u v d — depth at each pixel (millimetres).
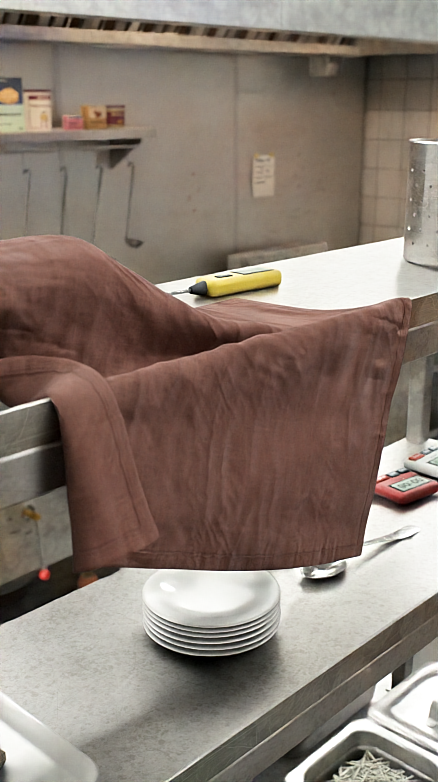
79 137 3346
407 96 4724
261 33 3910
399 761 1224
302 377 658
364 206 5052
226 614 840
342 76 4730
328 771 1210
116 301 592
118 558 510
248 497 635
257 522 650
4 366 541
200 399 585
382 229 5005
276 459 652
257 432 636
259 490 642
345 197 4962
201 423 592
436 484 1168
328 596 937
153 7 2361
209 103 4096
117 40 3369
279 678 805
